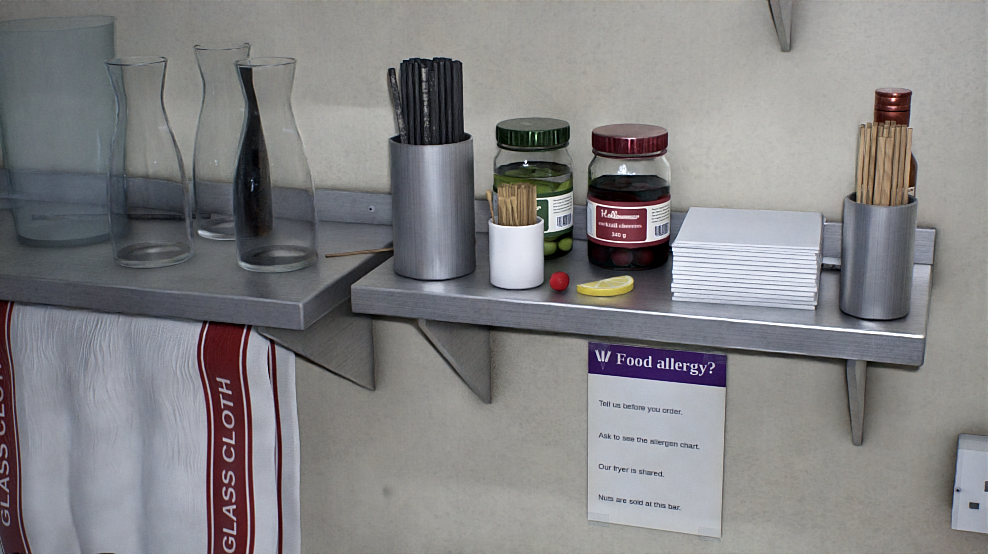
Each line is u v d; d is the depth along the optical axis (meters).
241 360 1.444
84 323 1.504
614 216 1.309
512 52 1.417
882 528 1.431
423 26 1.440
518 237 1.261
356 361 1.524
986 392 1.357
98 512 1.556
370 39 1.464
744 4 1.328
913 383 1.378
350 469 1.624
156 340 1.476
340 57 1.481
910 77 1.297
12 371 1.551
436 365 1.548
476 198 1.475
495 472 1.562
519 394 1.524
